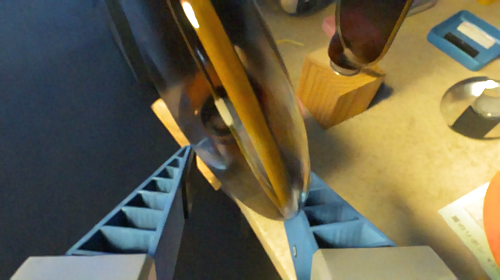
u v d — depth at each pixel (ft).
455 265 0.857
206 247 3.314
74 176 3.702
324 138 1.059
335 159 1.019
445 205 0.945
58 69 4.564
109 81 4.465
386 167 1.007
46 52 4.735
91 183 3.661
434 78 1.210
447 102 1.004
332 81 0.932
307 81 1.035
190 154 0.428
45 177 3.688
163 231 0.266
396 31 0.723
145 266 0.211
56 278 0.199
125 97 4.322
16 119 4.101
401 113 1.120
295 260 0.306
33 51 4.740
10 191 3.591
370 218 0.920
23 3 5.316
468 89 0.940
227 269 3.206
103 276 0.200
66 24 5.065
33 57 4.677
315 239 0.268
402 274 0.202
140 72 3.928
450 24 1.358
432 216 0.927
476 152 1.043
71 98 4.296
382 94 1.163
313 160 1.015
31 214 3.459
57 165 3.771
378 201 0.947
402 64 1.245
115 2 3.083
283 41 1.279
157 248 0.245
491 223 0.875
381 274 0.202
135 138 3.987
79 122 4.096
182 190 0.362
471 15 1.340
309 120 1.096
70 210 3.490
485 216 0.897
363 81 0.934
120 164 3.794
